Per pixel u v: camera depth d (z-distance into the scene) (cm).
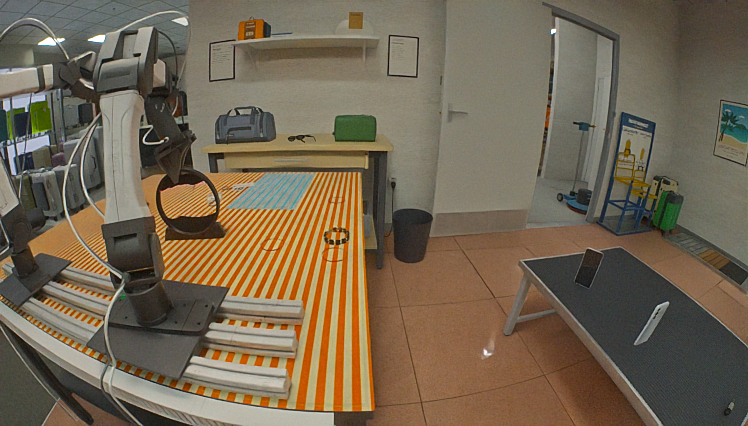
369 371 32.0
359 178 121.9
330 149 146.3
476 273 176.1
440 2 174.3
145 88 28.9
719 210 165.4
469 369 103.1
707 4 121.8
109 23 298.7
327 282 50.6
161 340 27.1
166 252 53.8
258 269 52.6
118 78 25.0
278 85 185.6
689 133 207.9
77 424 37.6
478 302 147.5
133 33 29.2
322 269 54.7
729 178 149.8
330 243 64.4
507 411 80.5
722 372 29.4
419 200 227.8
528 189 226.6
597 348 59.4
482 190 218.3
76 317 27.1
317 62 183.1
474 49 177.8
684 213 222.3
